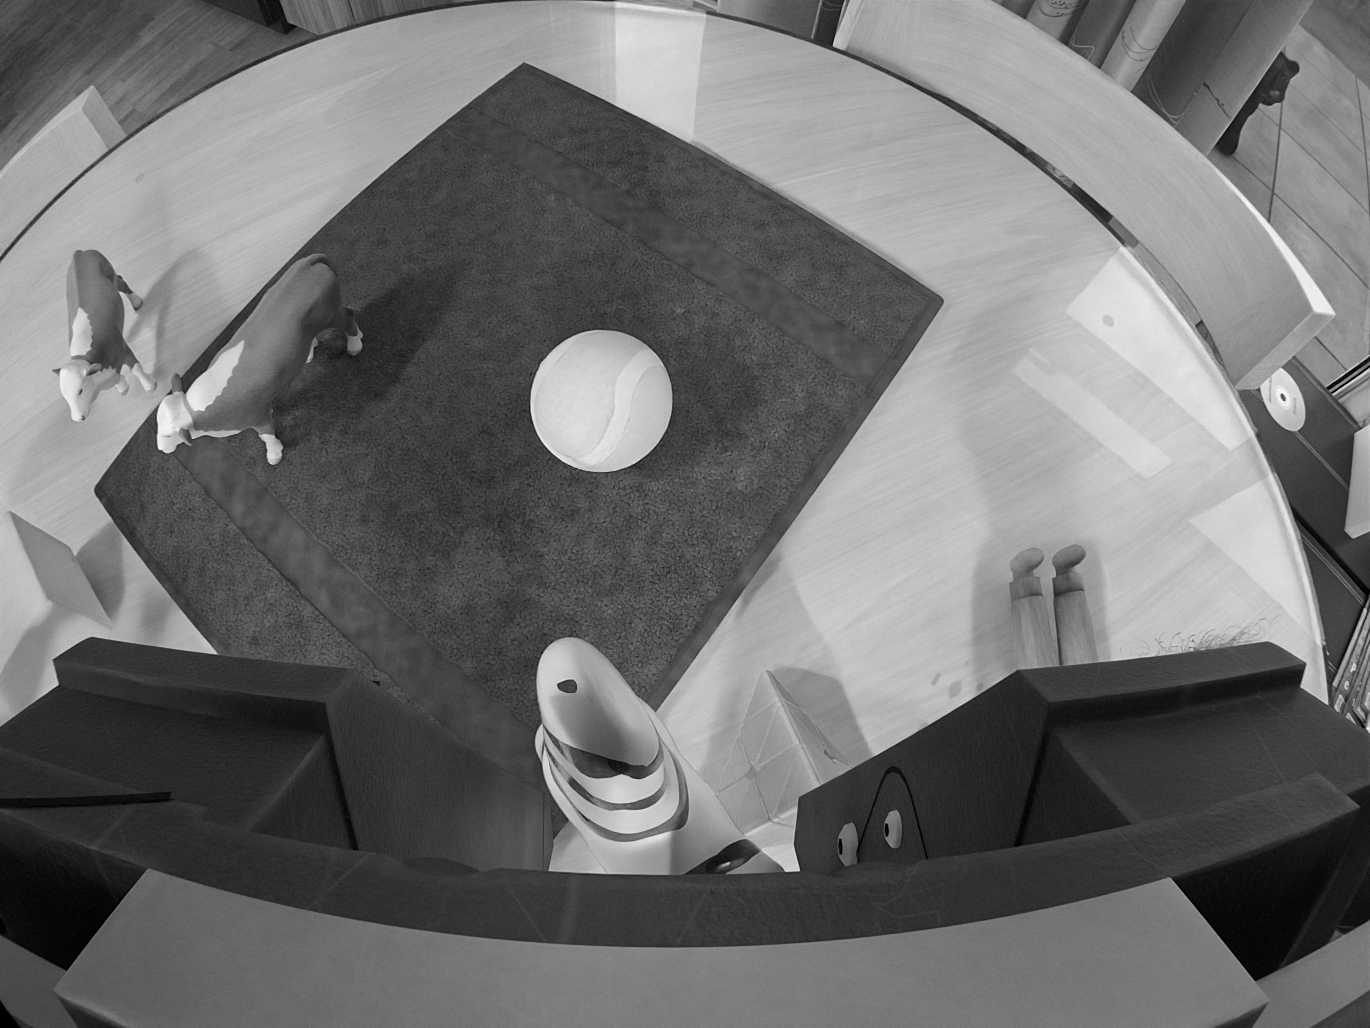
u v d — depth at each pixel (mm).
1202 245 538
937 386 431
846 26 571
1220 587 403
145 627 352
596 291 423
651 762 93
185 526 363
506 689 351
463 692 349
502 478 385
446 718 344
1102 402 438
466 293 418
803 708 368
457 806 67
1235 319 518
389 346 405
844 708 369
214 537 362
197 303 420
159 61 1511
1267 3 484
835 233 448
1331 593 872
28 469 374
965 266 462
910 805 66
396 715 52
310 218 445
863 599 388
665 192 450
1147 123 525
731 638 377
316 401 391
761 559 380
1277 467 933
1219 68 598
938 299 438
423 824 56
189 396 306
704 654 374
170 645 351
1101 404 437
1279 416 963
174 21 1579
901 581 392
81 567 358
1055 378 440
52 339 406
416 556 369
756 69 510
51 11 1680
